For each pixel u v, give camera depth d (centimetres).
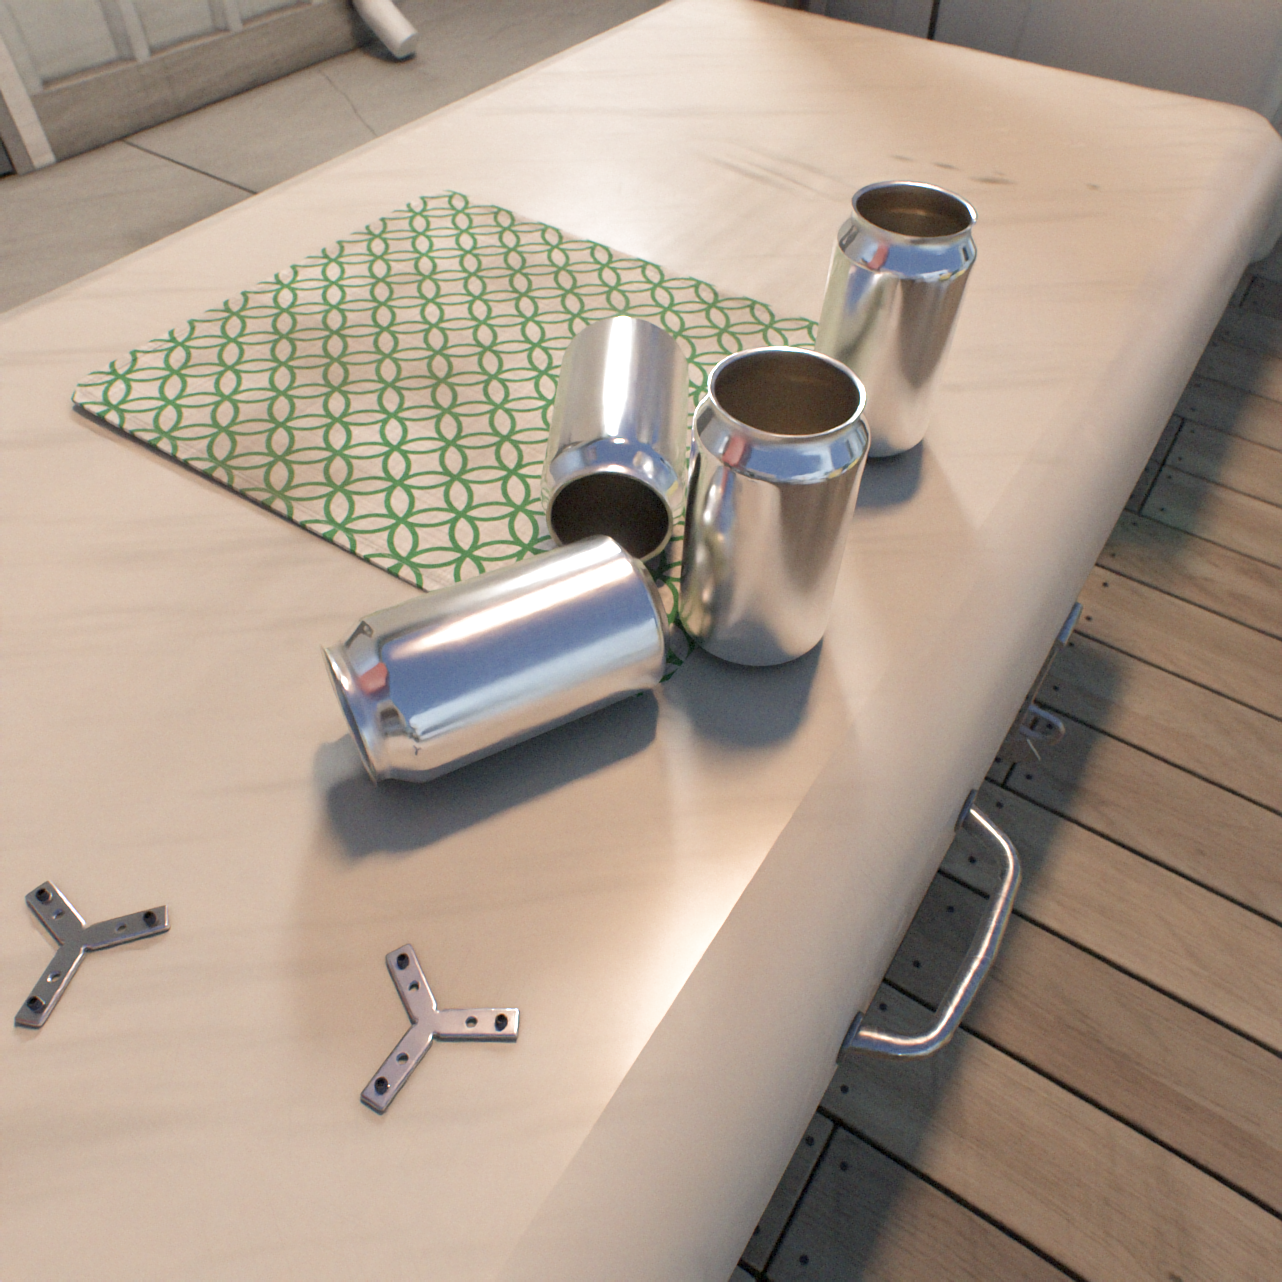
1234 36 99.8
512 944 35.1
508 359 59.2
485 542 48.8
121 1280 28.4
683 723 41.8
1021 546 50.6
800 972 36.2
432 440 53.8
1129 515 150.2
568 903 36.3
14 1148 30.5
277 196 73.1
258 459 52.2
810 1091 38.0
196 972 34.2
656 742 41.1
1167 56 103.3
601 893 36.6
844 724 42.1
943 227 50.0
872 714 42.6
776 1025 35.1
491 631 36.3
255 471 51.5
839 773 40.6
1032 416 57.3
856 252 46.6
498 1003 33.8
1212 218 75.7
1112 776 118.6
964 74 93.6
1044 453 55.2
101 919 35.4
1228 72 101.6
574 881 36.8
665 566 48.2
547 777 39.8
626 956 35.0
